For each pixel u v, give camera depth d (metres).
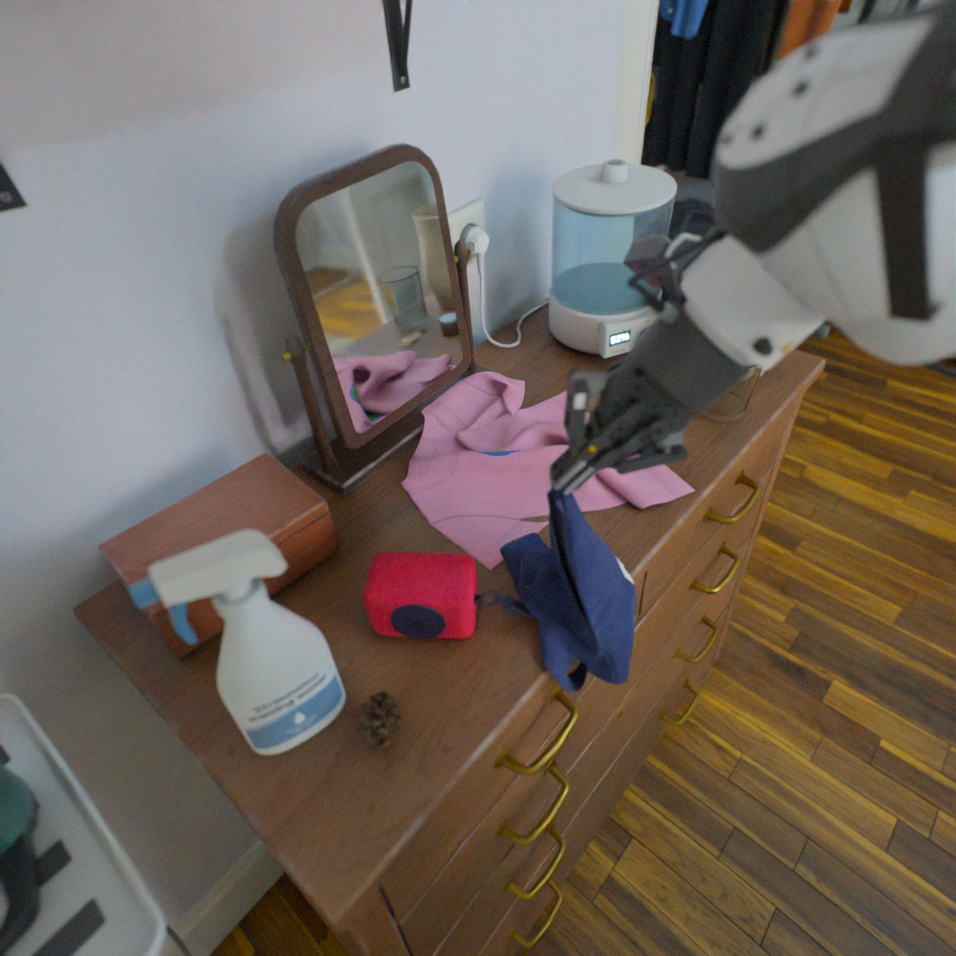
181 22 0.599
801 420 2.223
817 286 0.353
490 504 0.791
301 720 0.572
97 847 0.547
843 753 1.434
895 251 0.312
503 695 0.616
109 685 0.833
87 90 0.569
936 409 2.227
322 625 0.682
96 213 0.605
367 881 0.514
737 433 0.865
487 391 0.944
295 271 0.678
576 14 0.959
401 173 0.740
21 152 0.554
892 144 0.270
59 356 0.631
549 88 0.979
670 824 1.347
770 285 0.432
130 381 0.690
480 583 0.709
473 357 0.963
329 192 0.680
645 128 2.587
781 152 0.308
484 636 0.662
